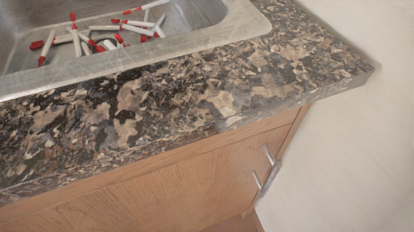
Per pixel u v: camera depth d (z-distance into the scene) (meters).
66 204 0.318
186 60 0.270
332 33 0.314
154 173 0.342
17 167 0.188
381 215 0.301
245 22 0.316
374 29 0.257
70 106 0.230
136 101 0.230
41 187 0.190
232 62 0.264
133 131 0.206
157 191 0.392
